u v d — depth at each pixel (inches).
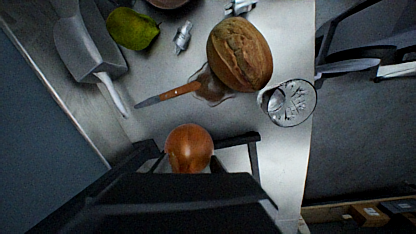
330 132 38.34
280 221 15.60
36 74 6.50
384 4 7.33
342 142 39.27
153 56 8.36
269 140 10.09
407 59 21.28
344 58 10.47
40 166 6.06
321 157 43.21
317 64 13.89
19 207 5.05
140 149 11.41
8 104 5.41
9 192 4.89
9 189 4.91
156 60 8.46
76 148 7.98
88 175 8.31
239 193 2.04
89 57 8.34
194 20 7.06
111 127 10.57
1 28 5.56
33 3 6.57
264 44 4.93
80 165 7.97
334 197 52.05
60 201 6.49
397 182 43.46
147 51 8.25
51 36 7.25
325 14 25.50
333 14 25.24
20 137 5.59
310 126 9.02
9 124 5.33
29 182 5.54
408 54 21.02
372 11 7.98
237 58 5.30
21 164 5.43
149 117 10.74
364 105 32.89
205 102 9.41
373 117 33.95
